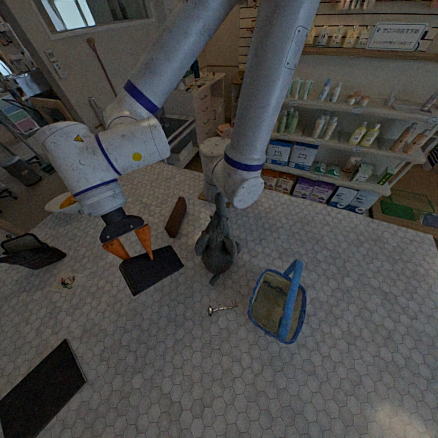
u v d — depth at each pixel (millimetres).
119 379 487
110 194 365
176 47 374
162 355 517
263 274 538
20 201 2292
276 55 358
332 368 469
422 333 498
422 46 1752
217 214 584
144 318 584
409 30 850
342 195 1559
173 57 383
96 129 1600
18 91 4429
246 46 2458
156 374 490
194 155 2666
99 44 1399
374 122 1210
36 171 2734
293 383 457
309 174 1526
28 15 996
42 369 501
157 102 435
